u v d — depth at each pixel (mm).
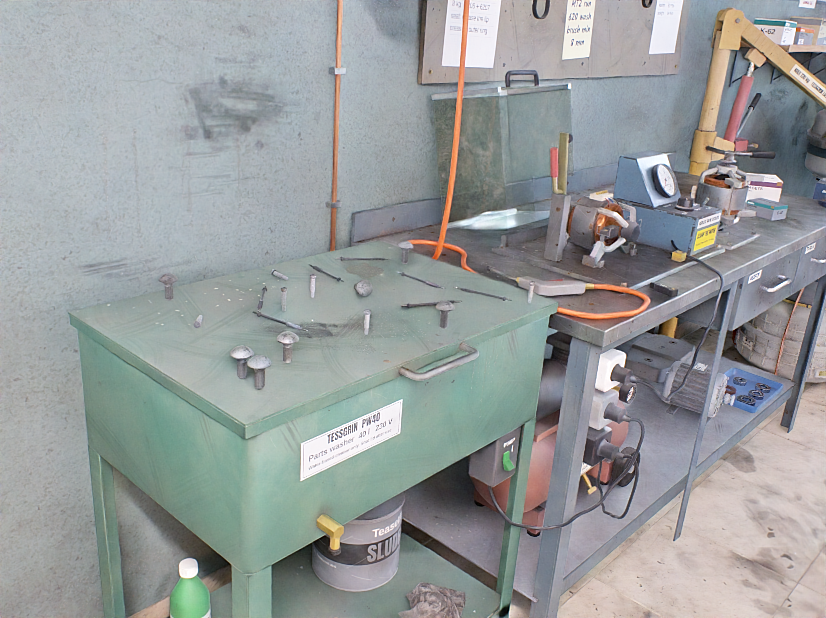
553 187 1765
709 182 2123
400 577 1785
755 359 3359
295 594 1712
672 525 2386
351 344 1242
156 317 1289
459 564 2154
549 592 1749
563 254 1896
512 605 2021
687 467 2344
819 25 3364
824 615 2065
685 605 2064
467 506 2088
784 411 3006
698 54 3039
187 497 1154
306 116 1733
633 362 2905
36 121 1319
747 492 2582
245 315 1322
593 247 1858
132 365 1171
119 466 1295
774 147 3957
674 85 2968
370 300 1427
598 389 1614
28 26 1267
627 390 2104
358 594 1725
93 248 1459
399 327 1319
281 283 1478
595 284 1687
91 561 1661
